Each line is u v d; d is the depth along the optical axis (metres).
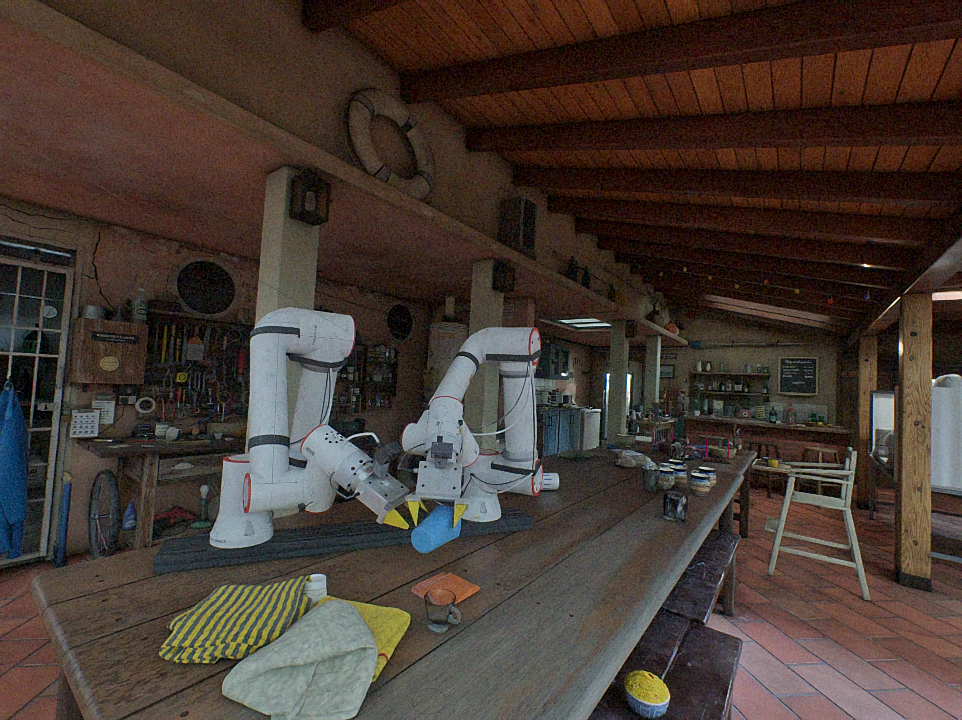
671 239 4.056
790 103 1.887
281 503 0.861
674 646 1.380
